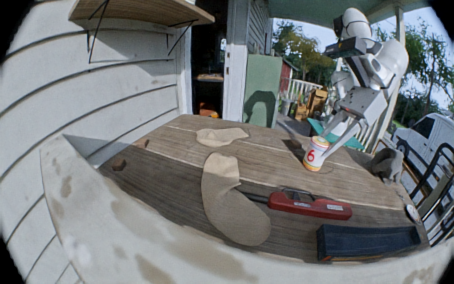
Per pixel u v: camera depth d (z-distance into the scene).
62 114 0.153
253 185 0.266
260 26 1.726
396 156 0.211
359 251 0.129
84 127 0.221
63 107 0.152
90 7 0.083
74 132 0.195
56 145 0.125
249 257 0.060
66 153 0.113
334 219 0.191
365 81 0.198
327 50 0.228
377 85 0.183
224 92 1.604
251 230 0.184
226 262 0.057
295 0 1.494
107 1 0.092
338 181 0.276
